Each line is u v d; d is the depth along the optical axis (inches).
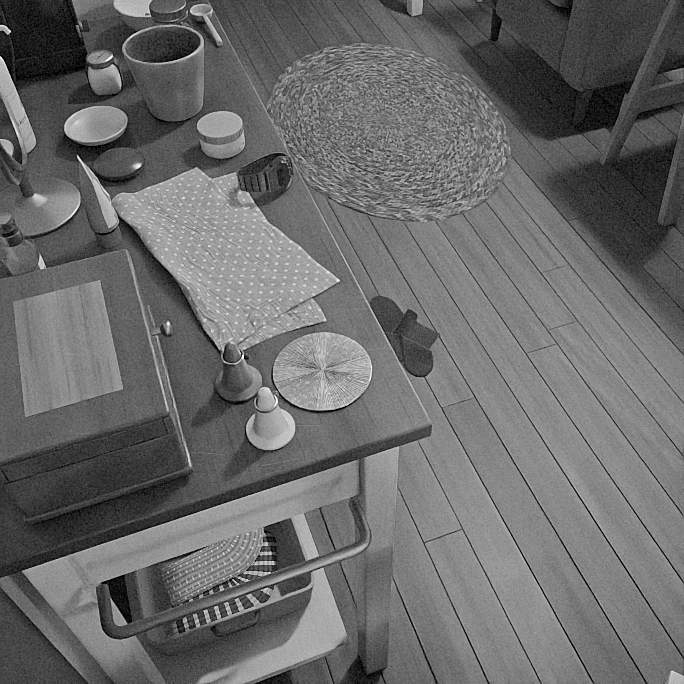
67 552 26.26
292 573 28.83
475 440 63.22
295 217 36.66
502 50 104.16
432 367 68.33
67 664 32.64
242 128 39.48
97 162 39.02
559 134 91.12
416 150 89.60
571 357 68.74
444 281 75.54
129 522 26.32
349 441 28.19
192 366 30.76
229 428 28.72
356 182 86.09
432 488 60.40
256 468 27.54
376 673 51.41
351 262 77.72
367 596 41.10
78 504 26.15
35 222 36.37
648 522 58.05
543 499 59.52
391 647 52.48
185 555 49.63
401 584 55.35
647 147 88.87
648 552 56.49
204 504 27.09
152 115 42.72
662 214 79.28
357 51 104.78
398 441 28.62
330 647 45.74
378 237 80.10
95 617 32.05
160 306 33.01
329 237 35.64
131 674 37.61
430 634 52.98
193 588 47.43
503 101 96.09
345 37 107.78
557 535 57.68
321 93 98.19
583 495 59.66
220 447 28.18
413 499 59.81
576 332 70.67
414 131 92.16
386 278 76.05
